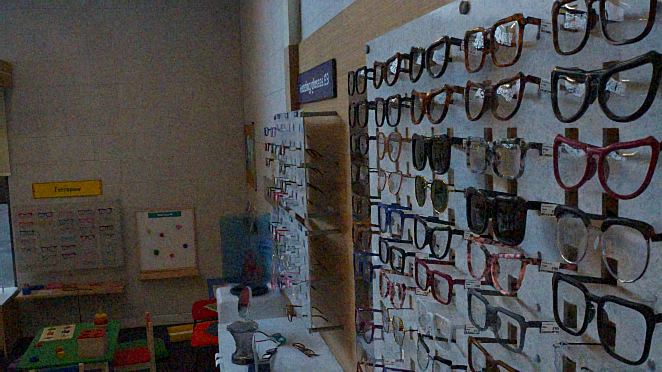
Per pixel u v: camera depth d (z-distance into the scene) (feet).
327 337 8.233
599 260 1.954
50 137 17.916
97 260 18.519
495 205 2.202
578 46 1.664
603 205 1.929
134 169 18.530
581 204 2.032
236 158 19.179
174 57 18.500
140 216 18.651
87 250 18.054
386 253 3.479
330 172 7.502
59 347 12.606
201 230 19.135
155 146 18.607
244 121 19.133
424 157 2.835
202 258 19.218
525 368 2.442
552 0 2.123
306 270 7.227
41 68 17.692
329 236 7.759
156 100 18.495
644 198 1.738
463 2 2.764
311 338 8.524
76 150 18.111
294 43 9.230
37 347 12.968
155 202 18.752
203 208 19.090
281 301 10.163
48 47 17.683
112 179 18.413
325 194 7.853
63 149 18.027
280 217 9.130
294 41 9.228
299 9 9.204
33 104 17.730
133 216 18.643
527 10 2.284
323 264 8.221
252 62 16.030
